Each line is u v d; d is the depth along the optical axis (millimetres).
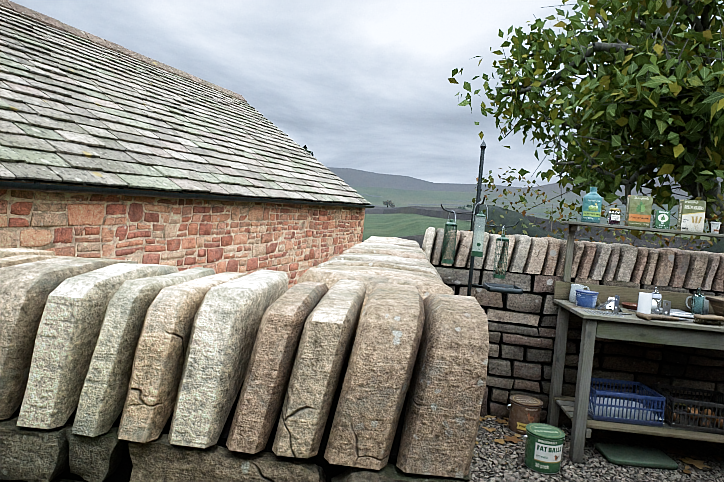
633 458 3083
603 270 3558
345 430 816
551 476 2818
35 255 1059
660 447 3362
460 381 796
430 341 822
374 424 813
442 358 800
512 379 3625
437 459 812
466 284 3618
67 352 848
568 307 3226
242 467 845
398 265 1627
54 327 847
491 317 3617
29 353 887
